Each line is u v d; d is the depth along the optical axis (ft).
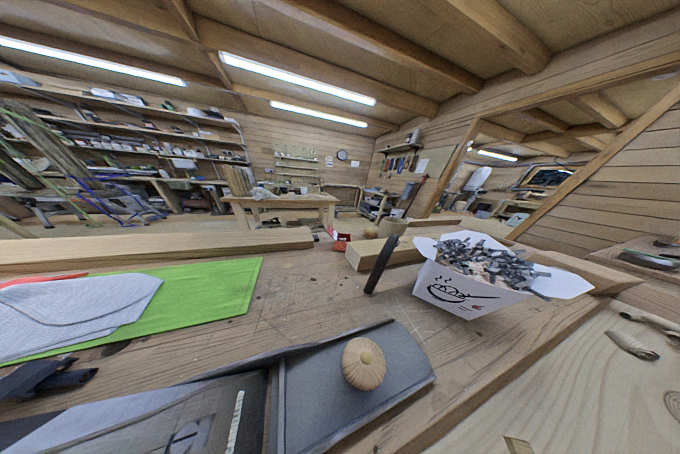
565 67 3.247
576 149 10.262
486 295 0.568
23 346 0.448
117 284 0.679
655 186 2.569
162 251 0.880
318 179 10.822
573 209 3.343
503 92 4.186
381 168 9.830
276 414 0.373
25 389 0.336
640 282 0.897
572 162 10.750
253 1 2.910
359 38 3.231
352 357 0.384
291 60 3.997
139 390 0.402
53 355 0.453
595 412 0.503
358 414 0.384
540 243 3.849
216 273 0.845
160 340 0.517
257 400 0.373
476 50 3.529
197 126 7.201
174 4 2.625
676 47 2.333
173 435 0.277
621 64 2.717
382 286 0.871
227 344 0.522
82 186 5.227
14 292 0.541
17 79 4.561
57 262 0.748
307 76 4.279
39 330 0.488
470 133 5.022
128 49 4.170
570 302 0.873
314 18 2.896
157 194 8.495
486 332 0.647
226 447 0.289
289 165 9.293
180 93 6.171
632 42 2.615
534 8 2.552
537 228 3.869
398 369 0.483
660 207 2.551
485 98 4.566
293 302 0.713
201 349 0.502
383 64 4.201
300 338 0.561
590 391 0.556
